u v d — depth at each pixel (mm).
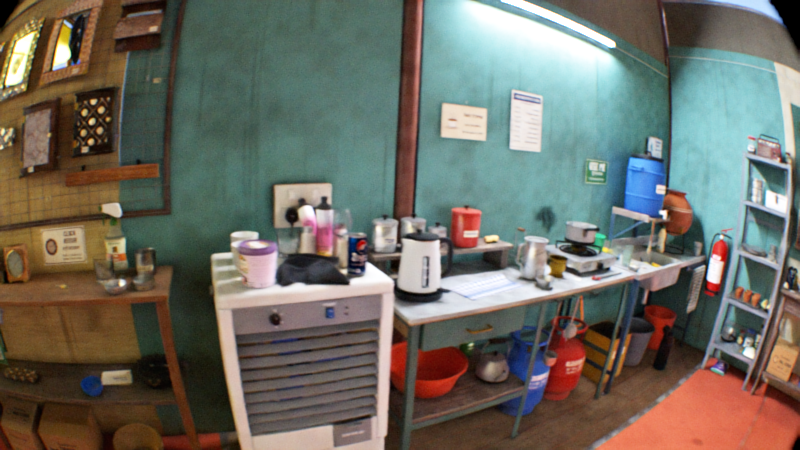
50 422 1080
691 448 1428
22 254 1015
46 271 1175
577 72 2083
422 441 1775
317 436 1280
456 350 1799
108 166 1239
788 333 1584
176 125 1330
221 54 1331
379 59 1602
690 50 2259
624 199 2519
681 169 2619
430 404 1576
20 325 1119
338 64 1538
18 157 998
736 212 2152
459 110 1798
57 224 1172
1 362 789
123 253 1285
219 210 1483
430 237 1462
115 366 1370
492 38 1798
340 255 1338
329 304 1186
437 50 1698
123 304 1376
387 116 1681
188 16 1223
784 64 1272
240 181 1493
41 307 1176
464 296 1535
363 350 1282
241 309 1076
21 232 1076
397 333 1932
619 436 1689
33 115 929
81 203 1213
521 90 1939
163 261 1424
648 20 2373
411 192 1792
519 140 1979
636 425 1751
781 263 1557
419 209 1850
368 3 1513
